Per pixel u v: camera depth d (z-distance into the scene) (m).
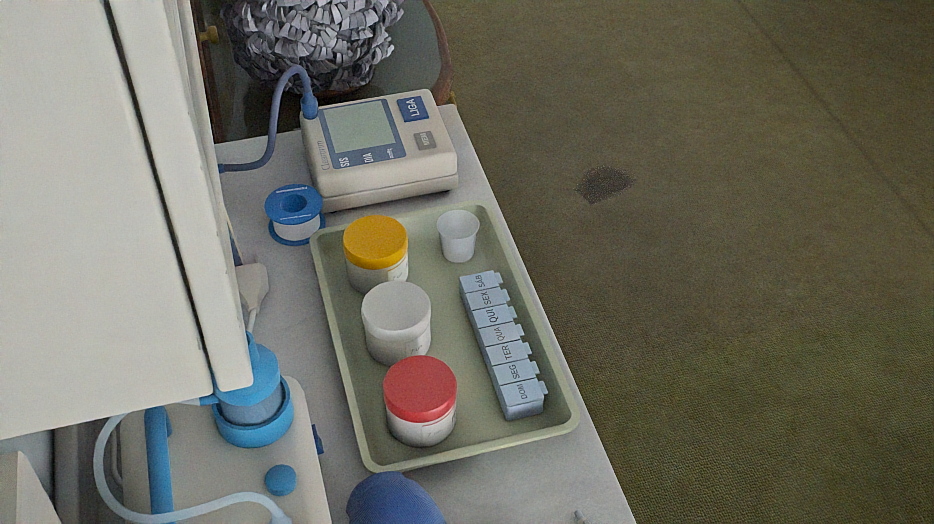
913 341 1.987
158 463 0.685
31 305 0.403
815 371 1.938
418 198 1.060
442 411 0.819
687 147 2.382
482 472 0.837
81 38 0.331
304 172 1.088
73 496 0.754
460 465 0.842
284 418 0.736
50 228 0.380
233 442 0.735
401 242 0.939
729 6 2.783
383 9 1.194
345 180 1.012
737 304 2.052
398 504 0.756
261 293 0.953
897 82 2.551
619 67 2.594
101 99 0.349
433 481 0.831
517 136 2.409
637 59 2.618
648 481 1.775
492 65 2.600
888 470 1.790
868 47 2.653
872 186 2.290
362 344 0.923
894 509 1.738
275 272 0.989
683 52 2.638
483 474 0.836
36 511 0.577
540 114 2.465
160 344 0.438
